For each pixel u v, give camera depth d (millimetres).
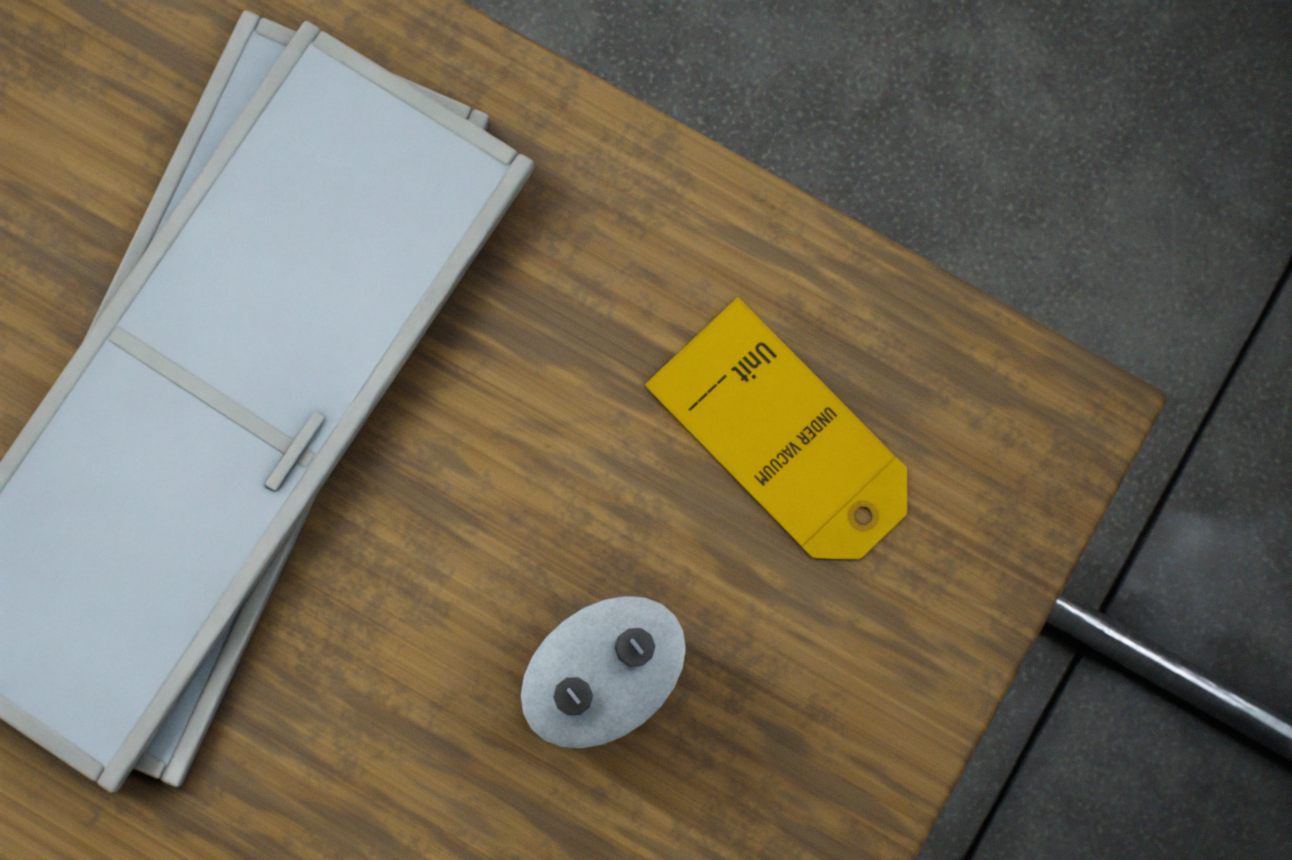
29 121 845
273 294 811
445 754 810
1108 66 1774
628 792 808
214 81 835
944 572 818
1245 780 1694
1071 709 1703
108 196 840
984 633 815
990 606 816
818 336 831
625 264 835
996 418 826
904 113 1770
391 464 825
